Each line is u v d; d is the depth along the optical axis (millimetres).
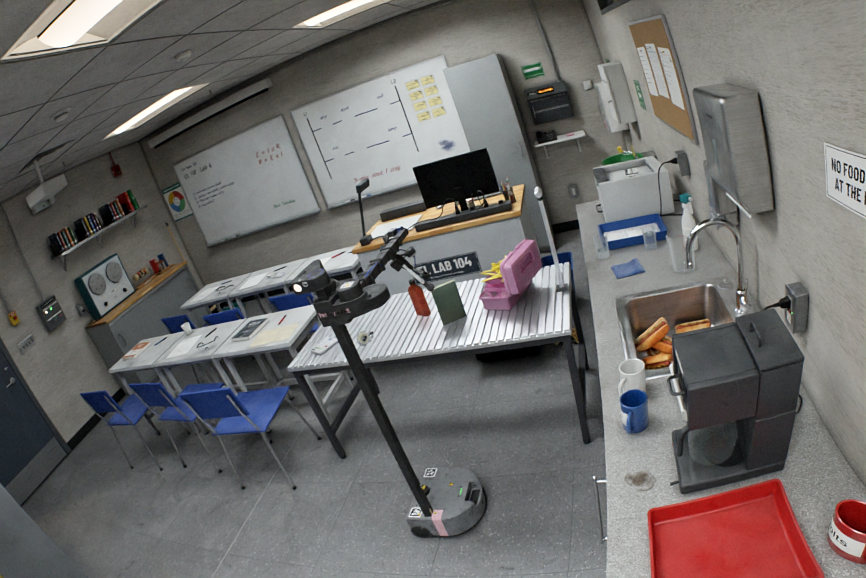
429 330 2558
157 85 3171
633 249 2139
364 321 2901
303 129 5239
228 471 3190
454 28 4353
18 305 3937
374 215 5533
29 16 1065
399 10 4139
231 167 5688
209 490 3044
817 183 780
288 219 5822
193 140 5655
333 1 2902
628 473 1085
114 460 3776
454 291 2477
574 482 2188
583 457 2310
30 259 4151
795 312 970
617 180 2340
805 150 798
